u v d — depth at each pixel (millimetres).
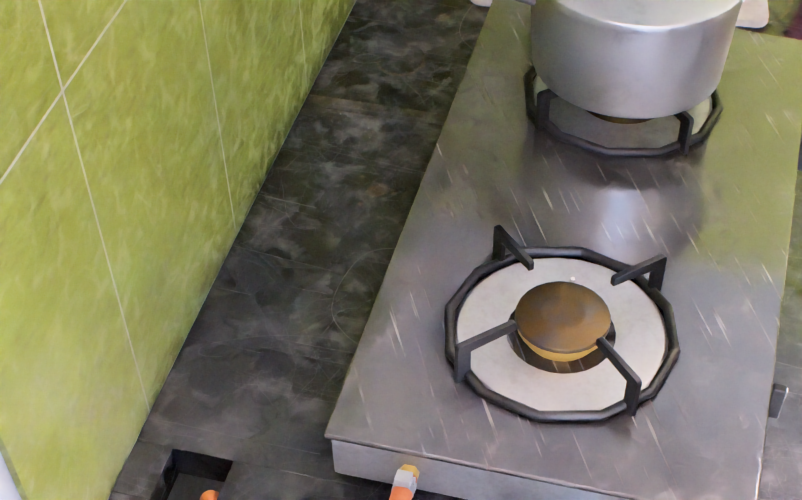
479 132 1343
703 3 1195
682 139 1309
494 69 1405
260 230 1379
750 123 1349
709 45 1223
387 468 1142
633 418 1121
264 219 1389
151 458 1206
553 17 1228
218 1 1179
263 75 1347
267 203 1404
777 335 1175
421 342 1174
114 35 987
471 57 1419
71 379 1051
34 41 869
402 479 1108
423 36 1576
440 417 1124
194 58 1155
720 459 1094
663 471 1088
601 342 1111
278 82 1399
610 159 1316
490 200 1282
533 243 1246
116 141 1036
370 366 1159
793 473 1186
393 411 1129
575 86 1272
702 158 1317
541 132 1342
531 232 1255
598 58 1227
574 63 1249
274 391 1250
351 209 1396
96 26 954
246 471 1196
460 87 1387
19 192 899
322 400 1243
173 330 1254
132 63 1031
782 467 1190
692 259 1232
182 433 1223
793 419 1222
